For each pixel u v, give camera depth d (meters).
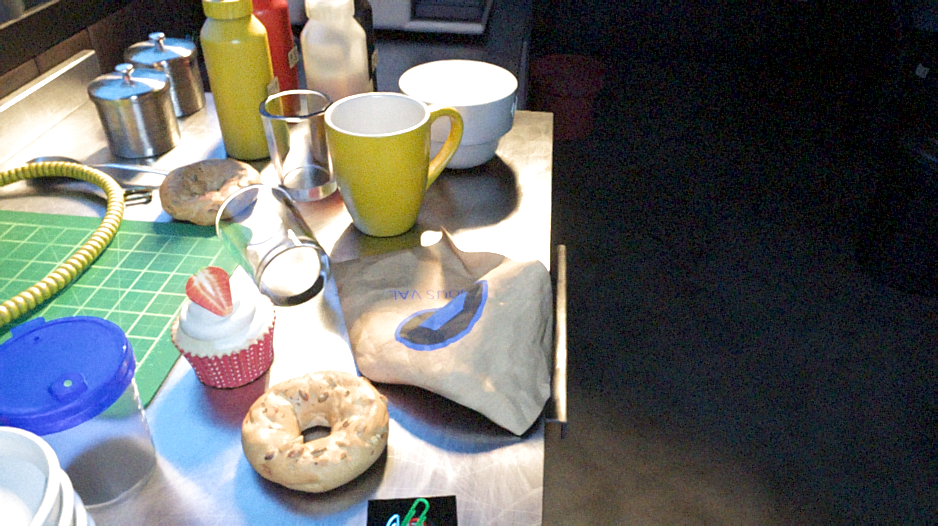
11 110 0.707
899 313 1.841
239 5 0.630
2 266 0.554
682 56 3.387
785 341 1.743
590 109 2.596
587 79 2.487
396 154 0.540
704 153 2.588
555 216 2.206
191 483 0.394
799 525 1.315
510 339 0.444
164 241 0.587
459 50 1.143
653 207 2.262
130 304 0.519
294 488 0.386
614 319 1.801
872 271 1.959
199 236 0.594
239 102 0.672
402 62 1.093
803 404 1.569
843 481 1.399
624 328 1.773
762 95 3.066
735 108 2.940
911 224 1.808
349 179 0.558
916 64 1.647
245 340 0.435
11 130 0.709
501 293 0.449
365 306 0.502
